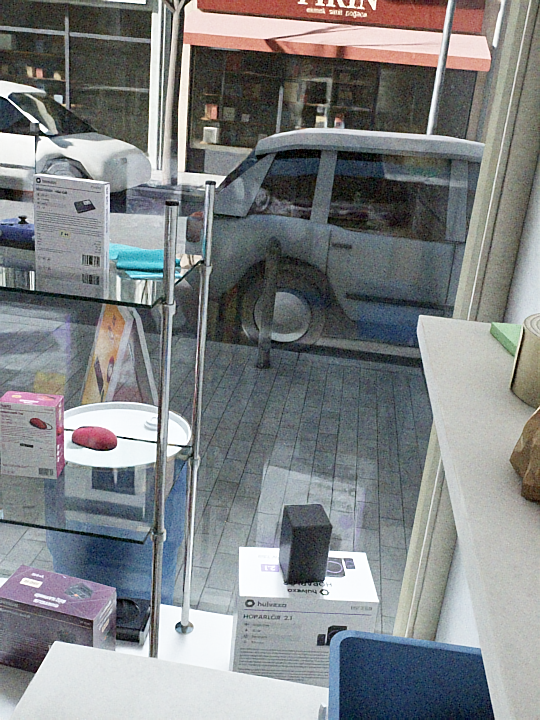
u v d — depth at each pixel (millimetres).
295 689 880
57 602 1424
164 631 1618
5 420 1298
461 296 1591
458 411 471
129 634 1585
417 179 4538
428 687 819
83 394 2987
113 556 1810
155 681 872
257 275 4765
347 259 4595
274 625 1331
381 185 4563
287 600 1312
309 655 1360
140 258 1233
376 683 824
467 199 4513
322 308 4736
